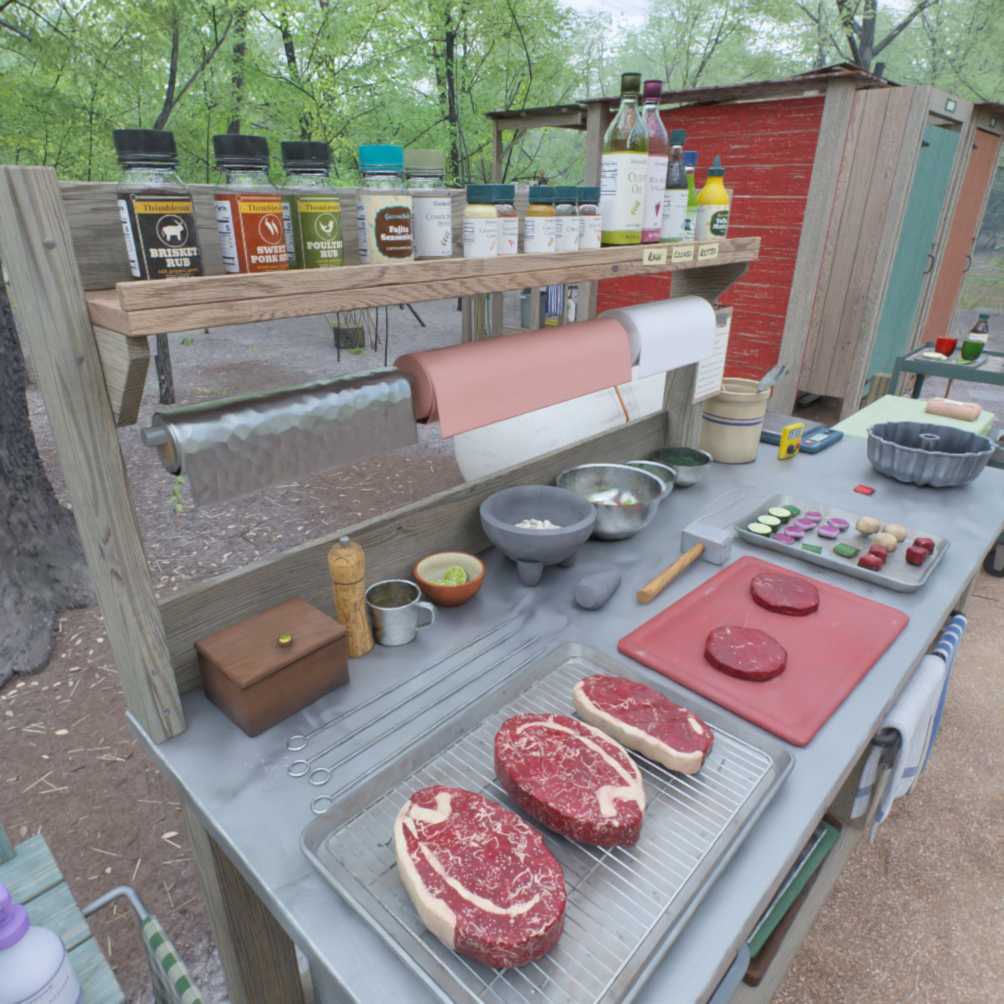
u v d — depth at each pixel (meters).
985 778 1.955
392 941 0.574
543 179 7.252
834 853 1.479
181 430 0.682
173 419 0.684
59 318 0.612
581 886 0.648
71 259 0.605
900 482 1.591
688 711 0.803
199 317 0.611
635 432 1.544
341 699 0.889
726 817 0.721
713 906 0.632
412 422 0.885
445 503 1.155
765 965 1.231
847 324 4.678
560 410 2.854
